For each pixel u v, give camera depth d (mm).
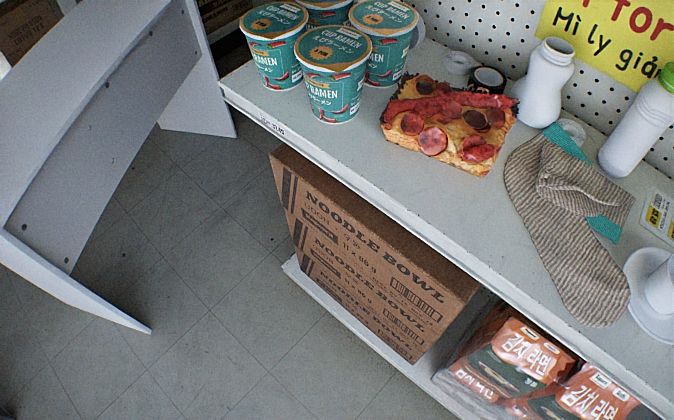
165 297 1305
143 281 1338
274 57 491
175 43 1138
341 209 642
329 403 1112
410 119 472
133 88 991
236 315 1270
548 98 461
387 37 464
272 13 485
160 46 1066
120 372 1153
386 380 1147
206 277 1347
